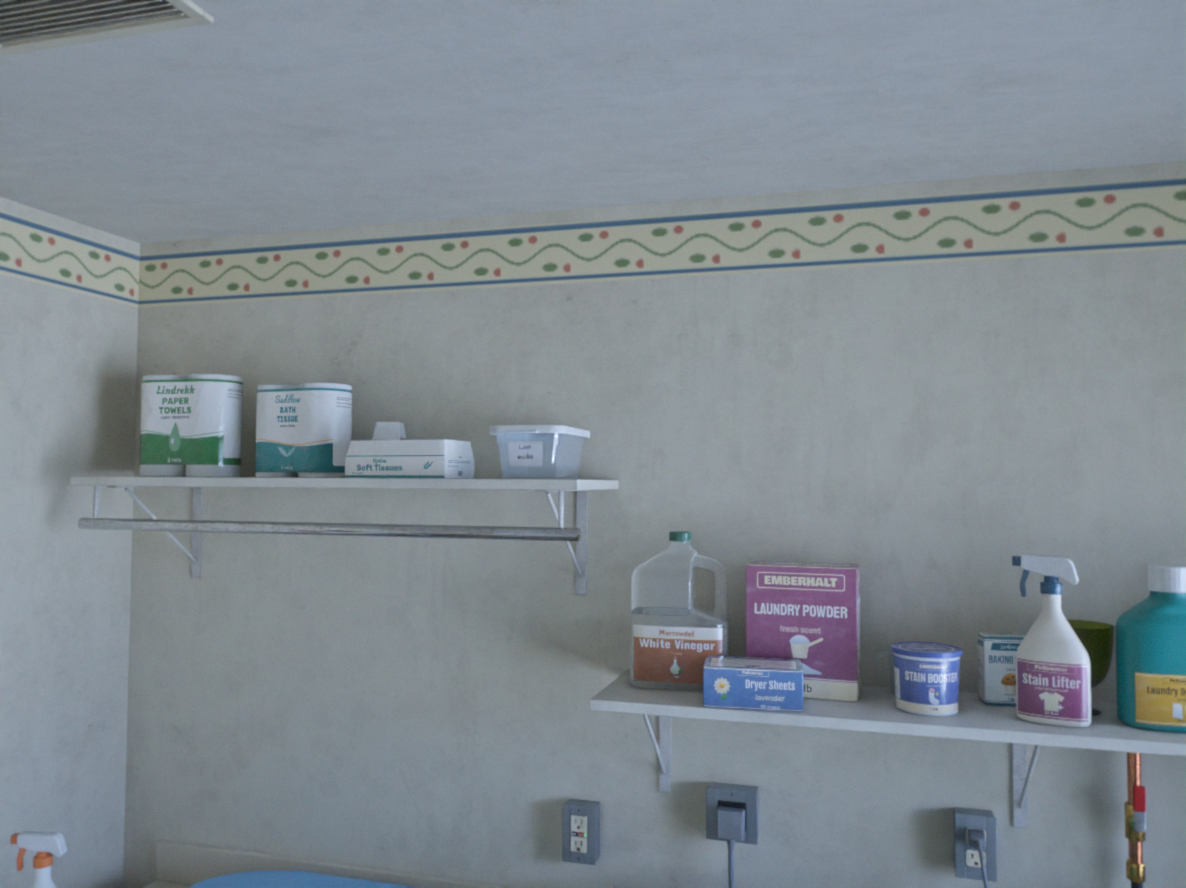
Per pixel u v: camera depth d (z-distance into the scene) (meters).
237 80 1.367
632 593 1.767
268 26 1.204
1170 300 1.674
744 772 1.849
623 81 1.361
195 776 2.205
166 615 2.247
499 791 1.991
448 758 2.027
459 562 2.039
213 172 1.776
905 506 1.785
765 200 1.885
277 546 2.169
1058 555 1.708
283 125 1.539
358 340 2.132
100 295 2.193
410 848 2.043
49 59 1.302
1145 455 1.675
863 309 1.822
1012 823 1.710
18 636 1.975
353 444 1.851
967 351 1.766
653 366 1.936
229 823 2.174
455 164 1.723
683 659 1.725
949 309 1.778
